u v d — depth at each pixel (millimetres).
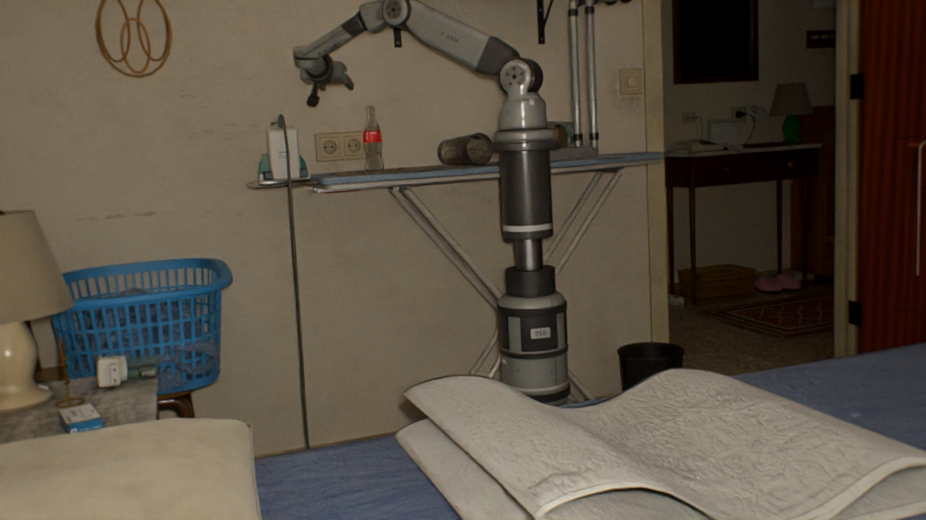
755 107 4742
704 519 934
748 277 4604
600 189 2777
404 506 1047
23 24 2180
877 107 3035
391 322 2596
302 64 2055
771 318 4089
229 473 929
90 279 2303
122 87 2273
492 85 2613
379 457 1207
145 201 2325
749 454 1055
